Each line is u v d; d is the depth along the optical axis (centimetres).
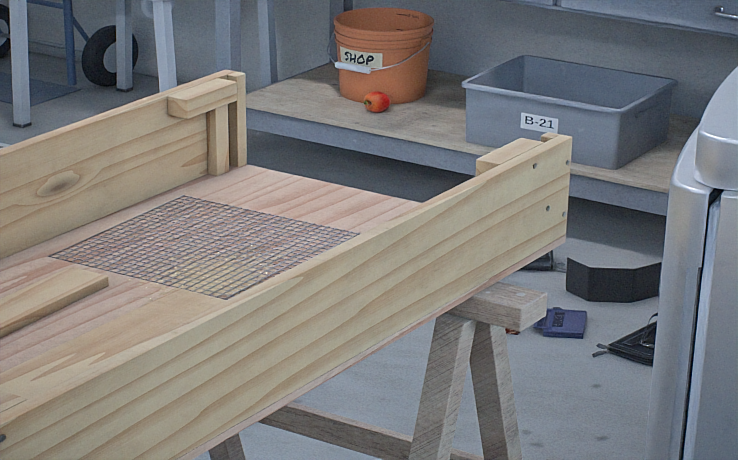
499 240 274.0
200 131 309.4
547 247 287.3
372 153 474.0
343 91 492.4
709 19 411.3
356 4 531.0
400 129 469.4
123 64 560.4
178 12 565.3
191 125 307.1
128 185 298.2
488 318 272.1
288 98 491.6
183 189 307.4
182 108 299.1
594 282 422.5
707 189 274.7
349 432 318.4
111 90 565.8
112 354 245.7
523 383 386.3
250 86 562.0
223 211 298.2
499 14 508.3
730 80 297.7
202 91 302.1
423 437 278.3
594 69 467.7
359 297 246.7
